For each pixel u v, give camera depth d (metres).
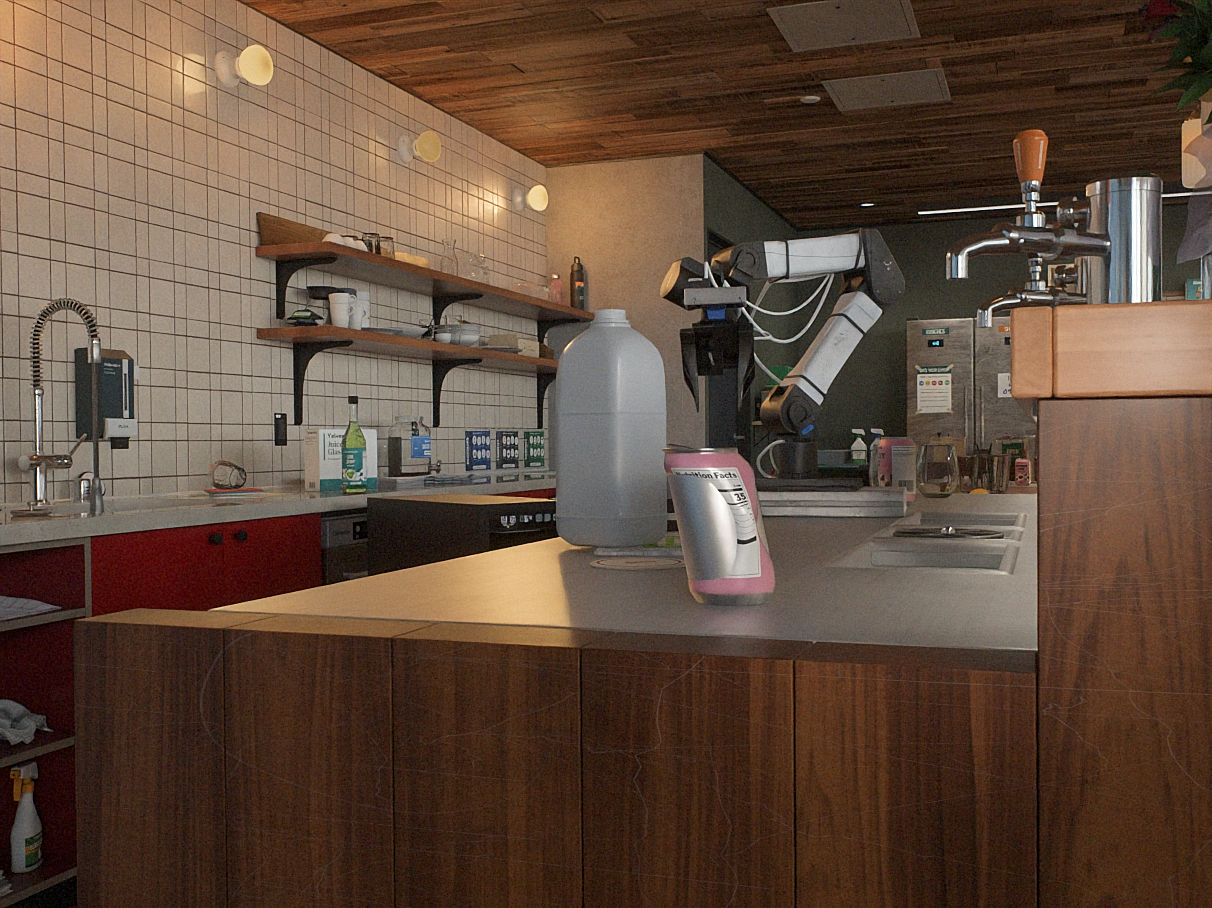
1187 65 1.327
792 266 1.895
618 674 0.689
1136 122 5.813
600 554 1.254
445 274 4.857
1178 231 7.844
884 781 0.639
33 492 3.156
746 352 1.775
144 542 2.763
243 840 0.780
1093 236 1.276
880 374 8.513
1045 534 0.609
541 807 0.707
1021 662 0.640
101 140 3.495
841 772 0.647
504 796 0.715
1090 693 0.603
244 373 4.116
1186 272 7.832
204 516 2.923
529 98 5.301
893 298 1.939
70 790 2.616
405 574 1.093
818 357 1.915
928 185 7.215
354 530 3.567
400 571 1.119
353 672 0.750
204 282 3.922
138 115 3.638
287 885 0.769
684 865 0.678
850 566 1.224
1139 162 6.640
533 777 0.709
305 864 0.764
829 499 1.837
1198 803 0.587
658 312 6.400
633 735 0.687
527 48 4.632
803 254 1.903
